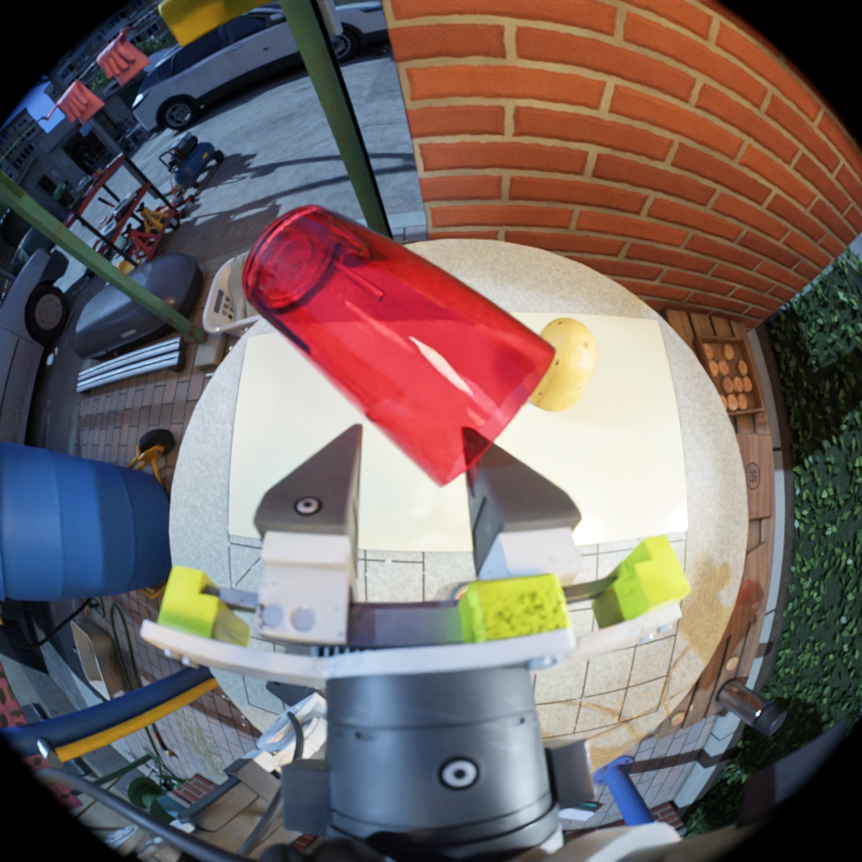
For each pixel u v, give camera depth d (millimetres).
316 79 298
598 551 297
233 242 1432
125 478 864
